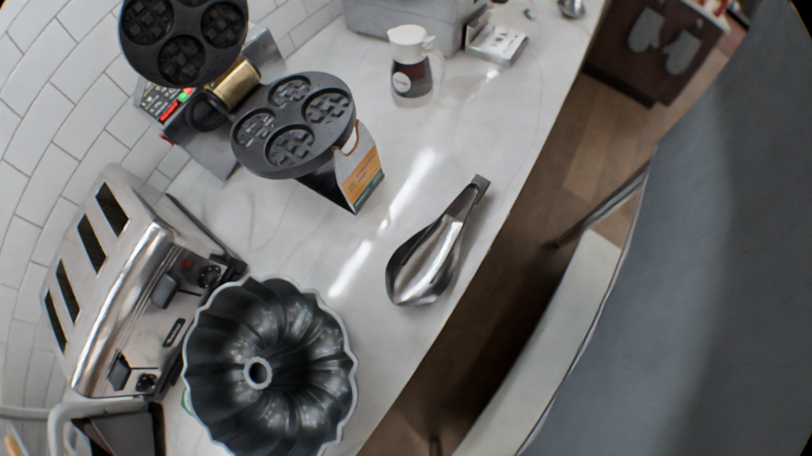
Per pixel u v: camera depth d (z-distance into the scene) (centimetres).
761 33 16.7
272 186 52.7
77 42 23.7
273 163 37.4
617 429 25.0
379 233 47.6
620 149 144.3
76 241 30.1
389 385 39.5
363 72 61.1
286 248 48.2
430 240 45.5
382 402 38.8
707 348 19.5
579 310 97.5
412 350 41.0
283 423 37.6
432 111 55.3
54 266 29.3
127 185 32.5
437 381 115.2
